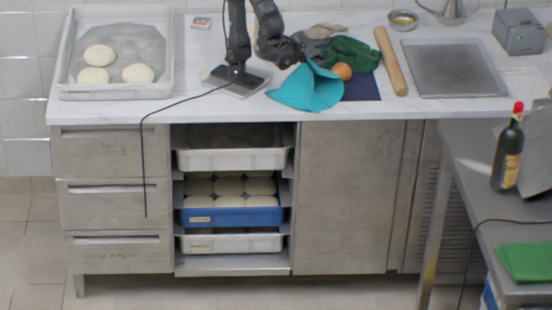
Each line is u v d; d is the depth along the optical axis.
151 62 3.535
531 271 2.614
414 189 3.508
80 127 3.322
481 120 3.219
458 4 3.699
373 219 3.577
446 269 3.731
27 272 4.007
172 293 3.894
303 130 3.336
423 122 3.320
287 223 3.711
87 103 3.341
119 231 3.604
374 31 3.651
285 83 3.300
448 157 3.101
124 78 3.401
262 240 3.733
